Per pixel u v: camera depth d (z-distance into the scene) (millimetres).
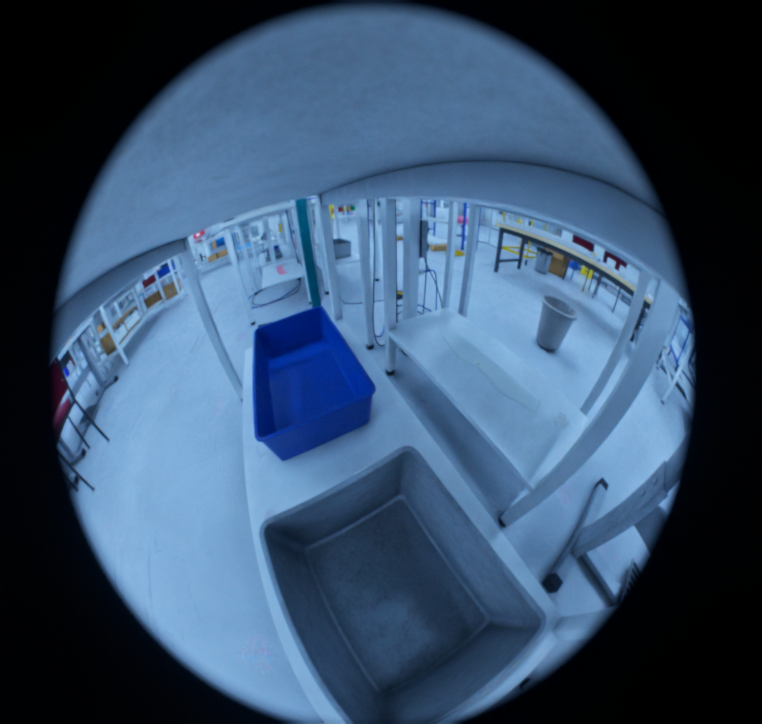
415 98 58
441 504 291
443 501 284
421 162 215
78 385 646
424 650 186
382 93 55
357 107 69
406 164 234
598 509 388
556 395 580
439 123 86
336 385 687
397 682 140
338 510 326
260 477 462
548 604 180
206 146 58
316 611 219
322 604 252
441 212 7359
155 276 2195
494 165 146
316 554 336
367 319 1123
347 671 139
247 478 457
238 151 86
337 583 294
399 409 609
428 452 502
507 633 138
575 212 97
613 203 60
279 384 703
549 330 1056
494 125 69
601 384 468
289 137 94
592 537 281
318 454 515
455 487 428
